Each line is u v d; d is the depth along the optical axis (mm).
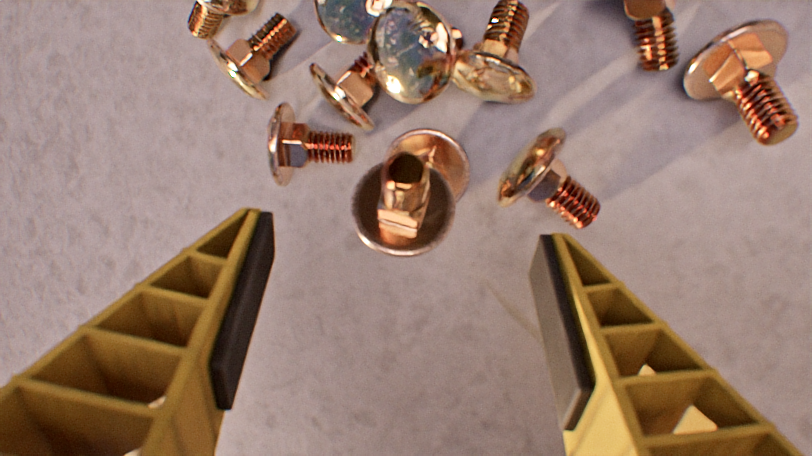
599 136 122
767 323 114
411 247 109
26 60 184
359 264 147
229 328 74
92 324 67
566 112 123
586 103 122
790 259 111
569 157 125
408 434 150
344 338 152
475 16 127
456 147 129
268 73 149
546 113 125
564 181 117
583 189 119
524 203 130
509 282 134
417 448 149
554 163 117
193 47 157
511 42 116
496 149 130
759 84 95
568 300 85
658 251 121
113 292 183
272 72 149
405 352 146
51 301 196
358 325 150
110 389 71
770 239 112
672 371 77
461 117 132
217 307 72
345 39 120
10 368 213
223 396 73
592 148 123
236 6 137
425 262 141
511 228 132
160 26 160
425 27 108
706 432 62
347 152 136
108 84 171
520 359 135
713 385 70
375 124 140
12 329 208
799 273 111
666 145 117
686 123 115
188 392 62
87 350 66
